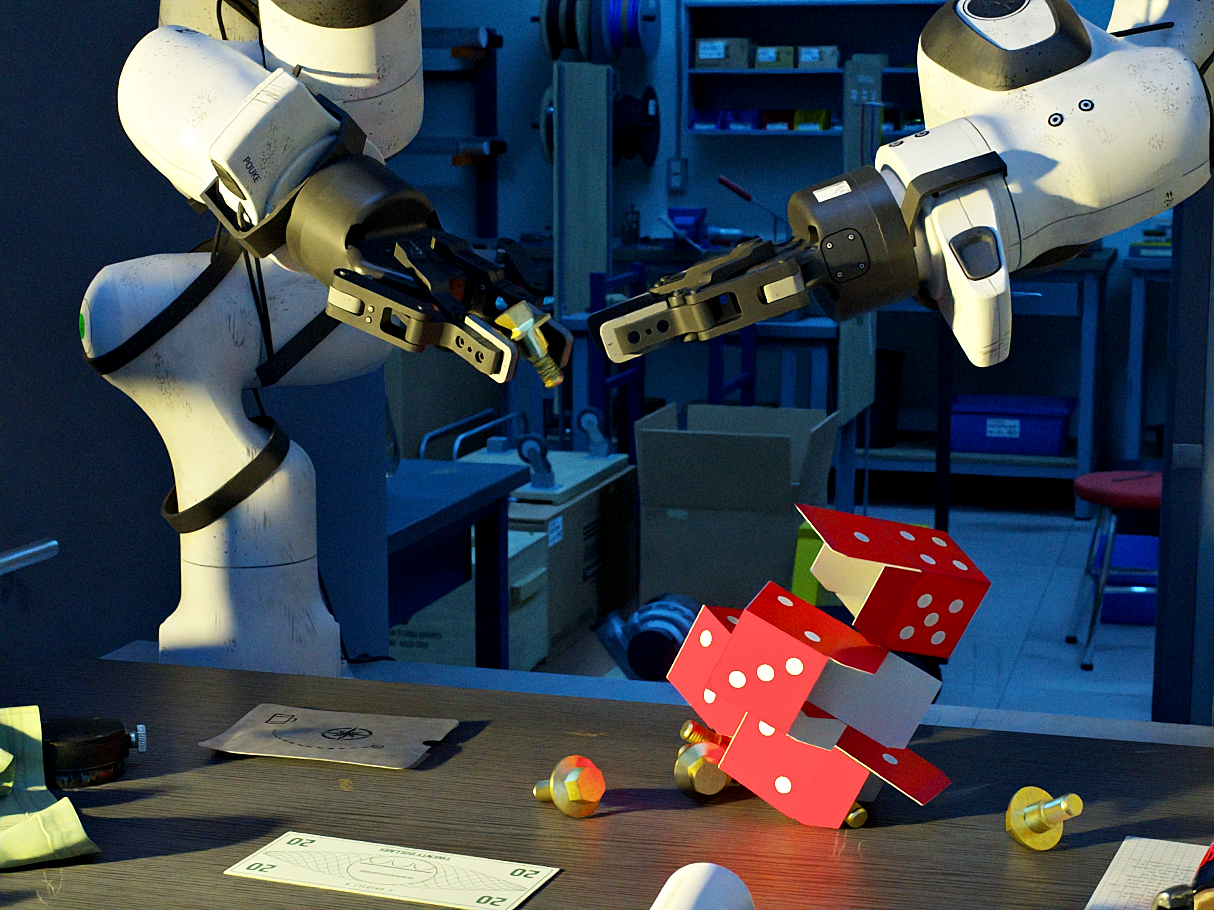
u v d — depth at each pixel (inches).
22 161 75.09
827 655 43.79
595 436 217.79
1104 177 44.30
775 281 42.87
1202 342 93.76
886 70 304.96
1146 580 228.87
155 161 50.23
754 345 233.27
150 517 84.69
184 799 47.18
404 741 50.83
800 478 199.42
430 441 229.60
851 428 253.81
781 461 198.31
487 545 139.25
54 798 47.01
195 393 65.86
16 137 74.67
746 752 46.02
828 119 312.52
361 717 53.01
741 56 310.72
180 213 85.70
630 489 218.70
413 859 43.31
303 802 46.99
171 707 54.46
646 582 204.82
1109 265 289.39
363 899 41.21
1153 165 44.47
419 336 44.49
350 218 46.18
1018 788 48.08
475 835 44.87
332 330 67.07
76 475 79.43
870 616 44.70
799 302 42.87
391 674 75.96
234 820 45.79
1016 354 313.75
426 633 180.06
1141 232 306.24
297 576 68.22
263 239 47.27
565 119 241.08
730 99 318.93
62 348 78.10
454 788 47.99
